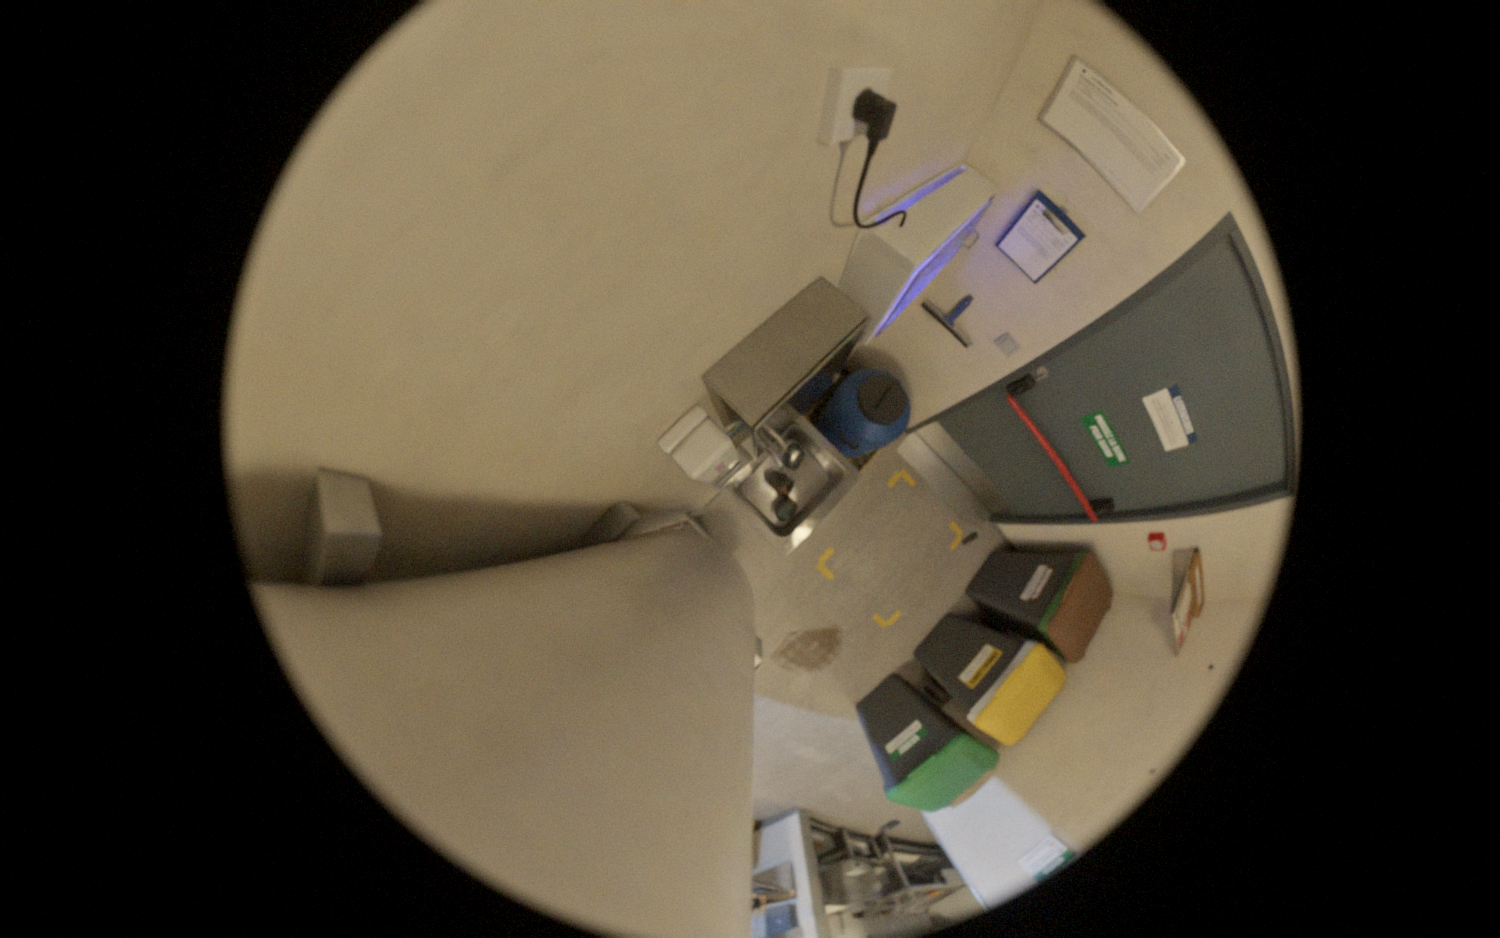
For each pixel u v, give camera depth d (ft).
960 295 3.158
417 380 0.404
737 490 3.796
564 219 0.474
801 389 1.631
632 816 0.213
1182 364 1.138
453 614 0.399
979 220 2.107
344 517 0.235
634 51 0.264
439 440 0.537
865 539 6.066
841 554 5.993
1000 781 1.900
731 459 2.112
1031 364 2.915
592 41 0.204
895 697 4.440
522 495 1.013
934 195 1.642
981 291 2.871
